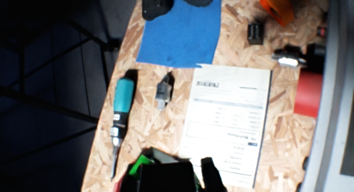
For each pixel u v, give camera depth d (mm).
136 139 580
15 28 2179
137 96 603
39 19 2059
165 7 595
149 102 589
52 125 1733
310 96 389
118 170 579
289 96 489
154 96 588
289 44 510
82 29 1398
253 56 531
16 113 1906
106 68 1512
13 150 1837
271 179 466
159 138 562
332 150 247
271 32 528
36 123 1796
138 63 622
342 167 236
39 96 1842
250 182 478
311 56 488
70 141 1647
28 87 1912
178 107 563
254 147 490
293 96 486
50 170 1659
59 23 1943
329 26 354
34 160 1732
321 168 302
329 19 356
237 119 514
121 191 204
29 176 1721
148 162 219
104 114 624
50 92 1806
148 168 172
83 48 1782
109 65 1666
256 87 514
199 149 527
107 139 606
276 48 518
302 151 458
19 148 1815
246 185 479
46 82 1845
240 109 516
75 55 1795
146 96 595
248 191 476
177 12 617
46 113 1778
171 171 167
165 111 571
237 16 562
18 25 2155
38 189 1666
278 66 509
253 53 532
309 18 505
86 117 1182
